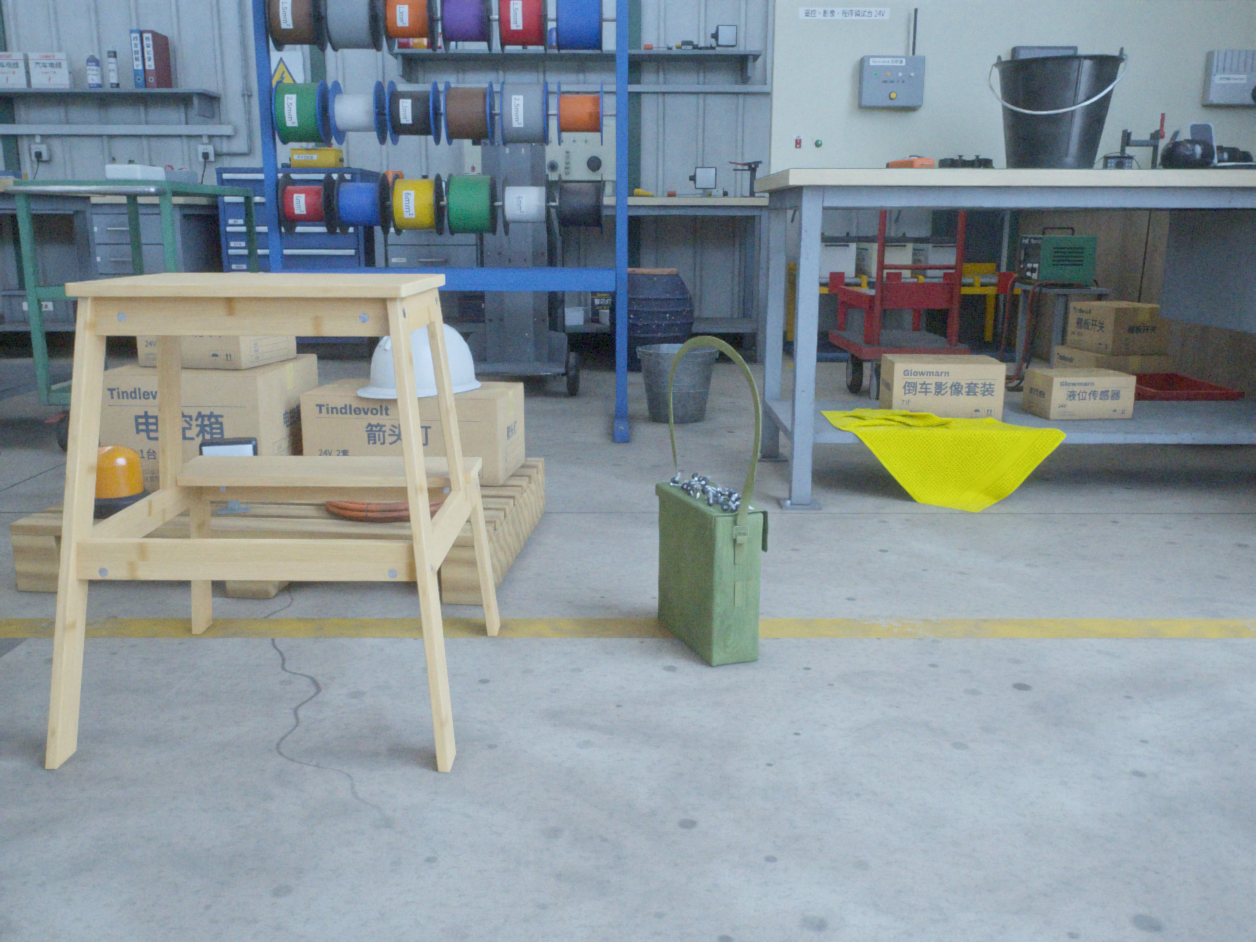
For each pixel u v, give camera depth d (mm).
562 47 3682
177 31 6149
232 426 2392
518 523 2450
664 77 6229
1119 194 2706
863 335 4682
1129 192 2706
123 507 2221
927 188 2700
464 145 6094
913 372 3020
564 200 3749
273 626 2020
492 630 1974
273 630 2000
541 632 1994
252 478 1792
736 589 1816
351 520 2208
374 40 3639
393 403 2482
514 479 2565
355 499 1916
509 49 5890
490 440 2471
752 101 6266
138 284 1430
